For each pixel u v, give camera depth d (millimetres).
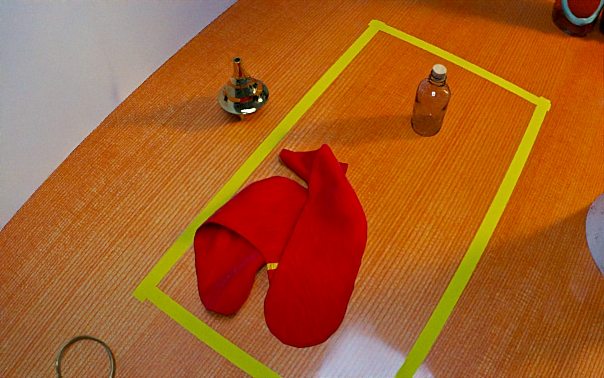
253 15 730
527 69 662
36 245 532
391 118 615
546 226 529
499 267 505
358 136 601
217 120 621
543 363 446
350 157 585
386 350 465
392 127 608
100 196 566
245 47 691
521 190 555
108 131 618
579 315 470
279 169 579
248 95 580
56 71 515
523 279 496
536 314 475
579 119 613
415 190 559
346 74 657
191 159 590
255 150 594
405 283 501
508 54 679
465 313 481
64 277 510
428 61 669
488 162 577
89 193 568
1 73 445
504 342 461
